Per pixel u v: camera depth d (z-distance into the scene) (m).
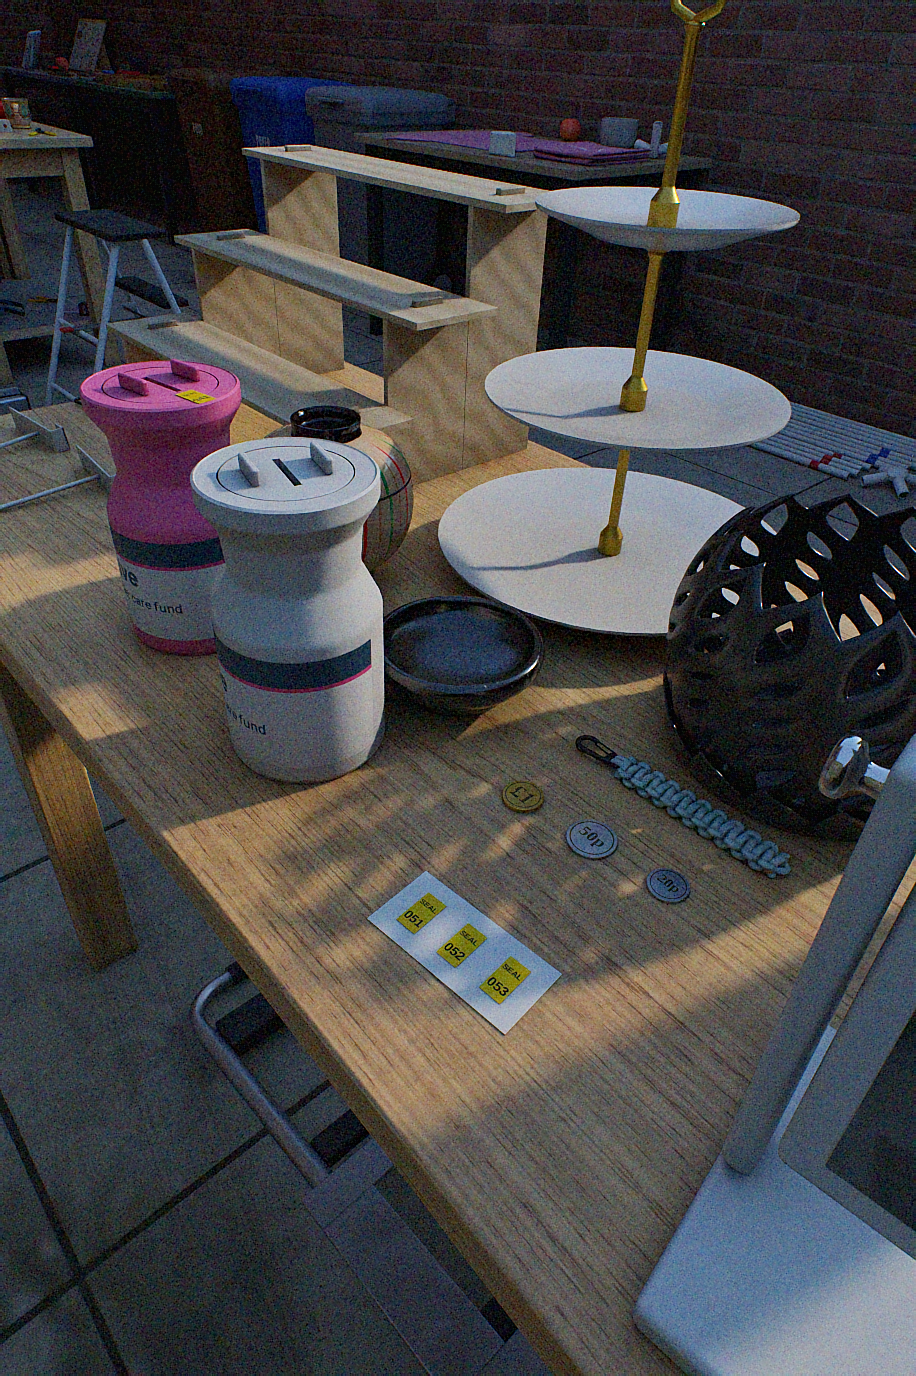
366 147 3.499
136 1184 1.019
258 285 0.950
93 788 1.536
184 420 0.482
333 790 0.476
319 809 0.464
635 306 3.679
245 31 4.939
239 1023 1.128
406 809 0.466
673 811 0.467
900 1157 0.240
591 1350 0.278
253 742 0.466
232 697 0.458
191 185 5.973
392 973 0.384
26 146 2.875
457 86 3.961
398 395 0.742
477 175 3.144
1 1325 0.909
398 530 0.607
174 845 0.440
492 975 0.384
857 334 3.053
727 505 0.728
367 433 0.600
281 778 0.475
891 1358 0.268
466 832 0.454
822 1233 0.295
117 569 0.660
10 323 3.256
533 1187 0.316
